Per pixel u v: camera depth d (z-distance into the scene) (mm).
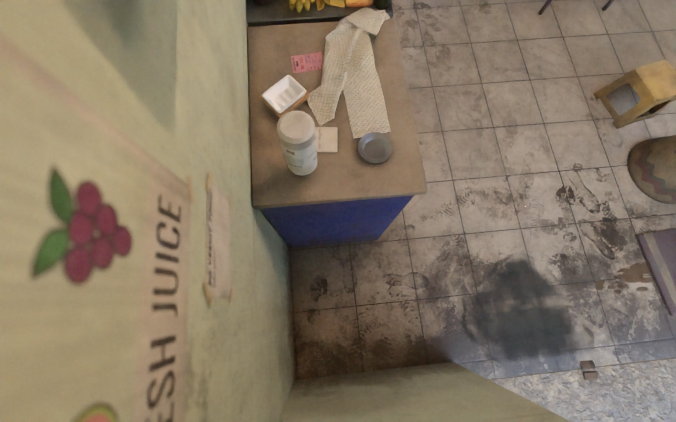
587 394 1602
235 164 790
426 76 2116
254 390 776
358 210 1128
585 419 1570
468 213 1855
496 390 1134
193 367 452
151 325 351
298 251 1768
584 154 1981
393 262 1764
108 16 328
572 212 1872
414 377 1411
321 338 1645
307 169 857
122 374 296
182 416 402
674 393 1613
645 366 1645
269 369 978
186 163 491
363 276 1739
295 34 1102
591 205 1888
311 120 719
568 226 1848
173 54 480
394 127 1009
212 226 576
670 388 1619
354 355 1626
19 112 216
